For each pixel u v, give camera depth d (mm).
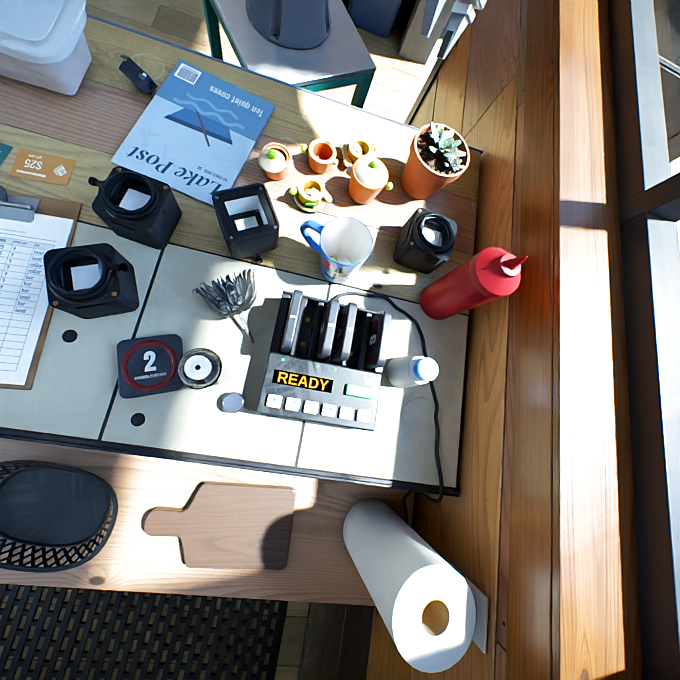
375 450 571
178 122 610
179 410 516
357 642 877
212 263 575
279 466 531
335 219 529
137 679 1234
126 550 592
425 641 416
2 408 466
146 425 501
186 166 595
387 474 567
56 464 557
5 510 563
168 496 624
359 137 657
